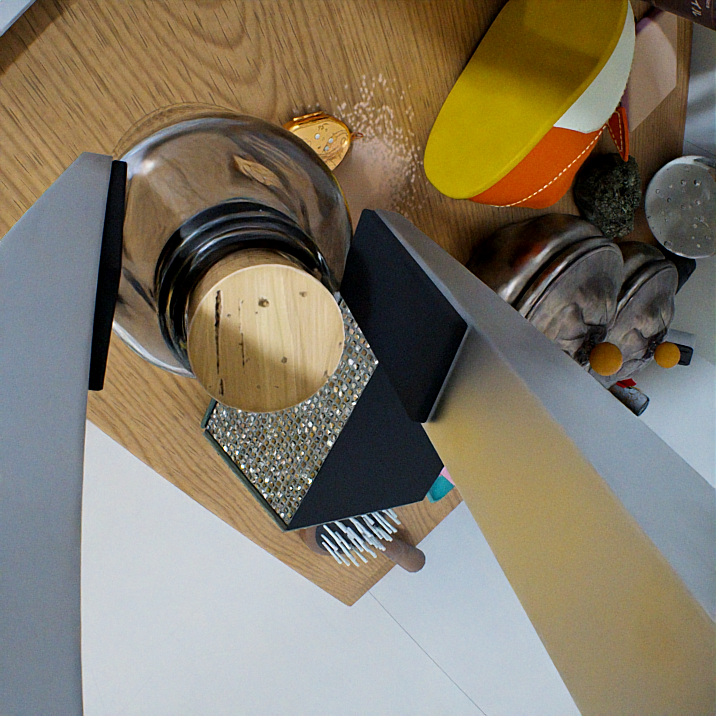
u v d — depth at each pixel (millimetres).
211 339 63
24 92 181
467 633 625
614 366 368
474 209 366
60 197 64
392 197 317
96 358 59
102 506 812
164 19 196
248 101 236
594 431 55
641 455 54
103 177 72
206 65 216
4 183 193
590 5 253
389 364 80
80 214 62
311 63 243
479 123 288
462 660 613
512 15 277
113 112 204
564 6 261
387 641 642
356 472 285
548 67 266
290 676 647
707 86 444
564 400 59
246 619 691
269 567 715
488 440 63
